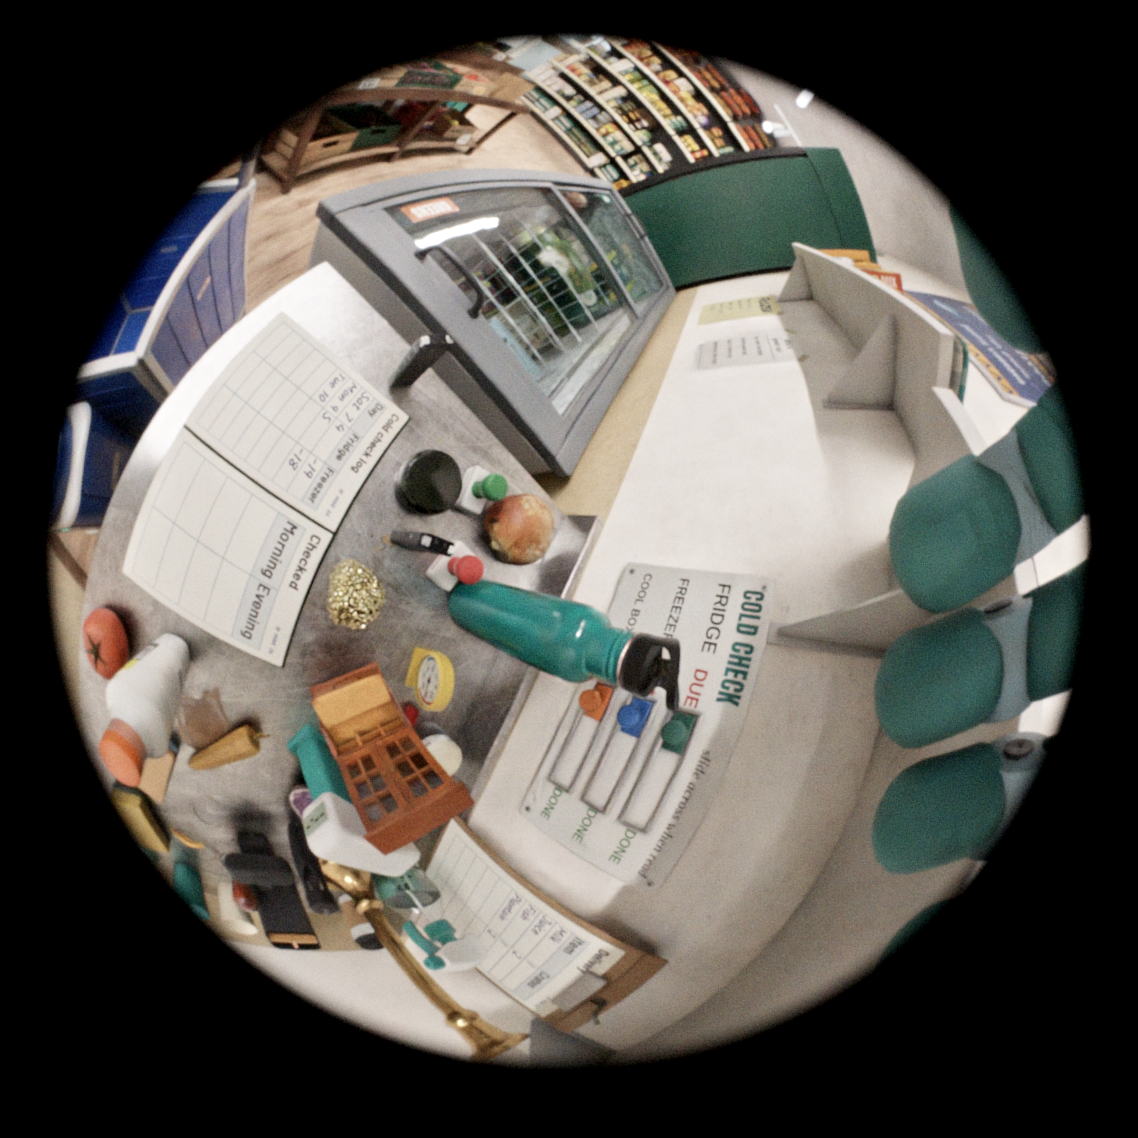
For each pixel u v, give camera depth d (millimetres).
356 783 138
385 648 282
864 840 60
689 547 360
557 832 227
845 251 279
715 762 204
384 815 116
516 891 171
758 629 250
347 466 231
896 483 215
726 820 170
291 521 193
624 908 145
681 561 356
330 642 233
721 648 263
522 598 274
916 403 165
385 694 215
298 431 185
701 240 770
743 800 174
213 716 112
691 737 226
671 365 651
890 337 163
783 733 191
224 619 138
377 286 232
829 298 357
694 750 221
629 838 193
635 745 253
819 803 130
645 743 249
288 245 334
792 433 350
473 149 572
